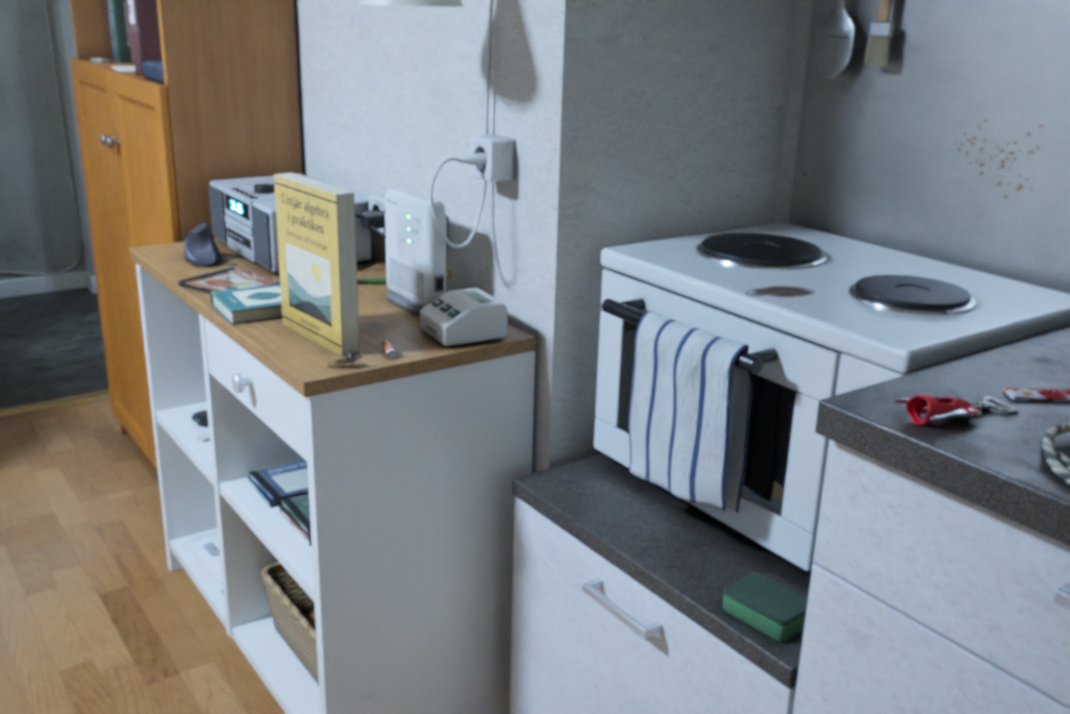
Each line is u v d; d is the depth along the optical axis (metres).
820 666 1.162
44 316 4.131
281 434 1.602
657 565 1.403
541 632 1.654
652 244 1.617
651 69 1.611
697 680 1.348
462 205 1.815
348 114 2.124
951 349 1.210
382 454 1.573
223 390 1.894
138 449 3.000
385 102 1.983
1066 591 0.876
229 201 2.085
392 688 1.722
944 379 1.134
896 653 1.069
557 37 1.512
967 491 0.941
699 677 1.343
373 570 1.628
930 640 1.031
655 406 1.437
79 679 2.017
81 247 4.474
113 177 2.586
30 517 2.610
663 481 1.452
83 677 2.023
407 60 1.886
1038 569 0.921
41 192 4.325
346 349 1.562
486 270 1.787
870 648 1.097
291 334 1.650
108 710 1.935
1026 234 1.480
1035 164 1.452
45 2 4.124
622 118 1.606
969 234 1.554
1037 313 1.320
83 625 2.184
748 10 1.691
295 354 1.563
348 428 1.525
